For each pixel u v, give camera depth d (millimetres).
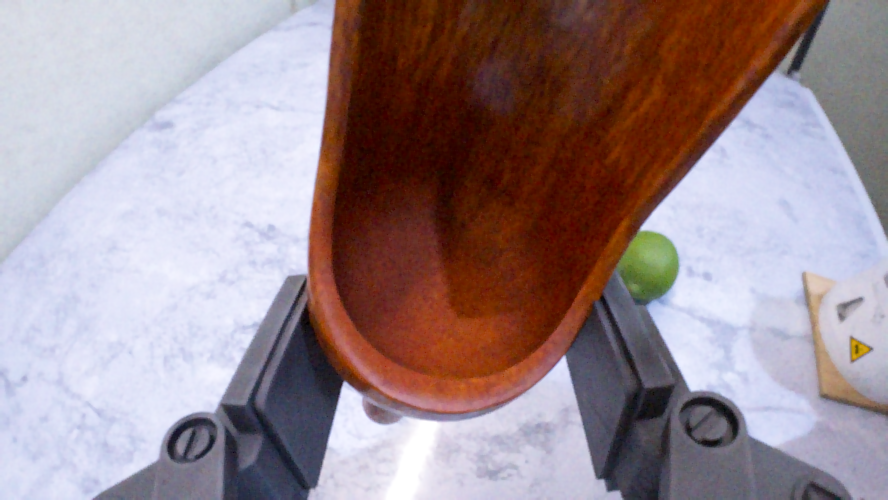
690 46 52
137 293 407
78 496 264
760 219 448
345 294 81
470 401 72
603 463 68
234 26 830
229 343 369
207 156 559
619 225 68
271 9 918
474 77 75
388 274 96
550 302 86
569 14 63
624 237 69
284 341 74
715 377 328
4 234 472
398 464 300
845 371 297
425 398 71
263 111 626
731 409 51
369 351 72
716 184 489
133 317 387
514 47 70
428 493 286
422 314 95
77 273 428
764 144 551
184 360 357
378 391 69
